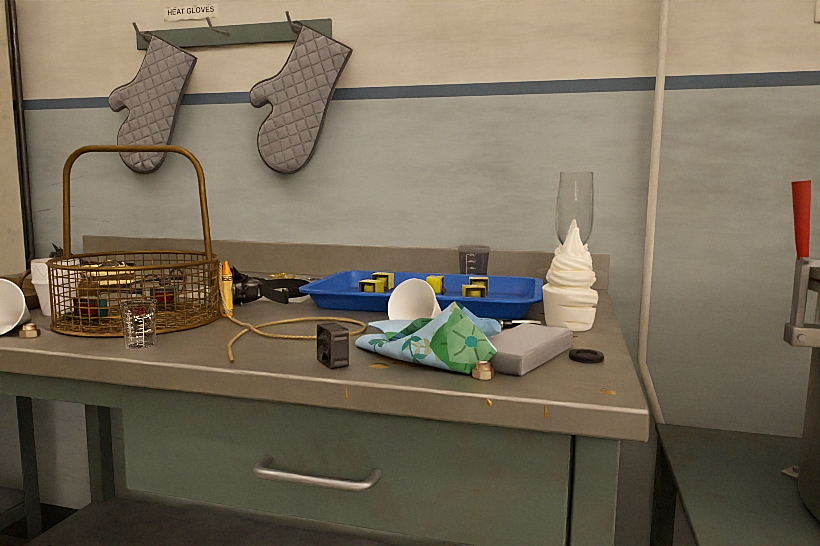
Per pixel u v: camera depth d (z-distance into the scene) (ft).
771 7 3.393
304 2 4.105
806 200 2.360
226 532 4.376
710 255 3.647
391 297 2.590
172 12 4.367
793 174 3.474
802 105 3.417
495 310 2.808
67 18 4.616
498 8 3.779
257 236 4.437
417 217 4.097
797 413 3.637
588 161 3.759
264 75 4.253
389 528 1.964
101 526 4.436
